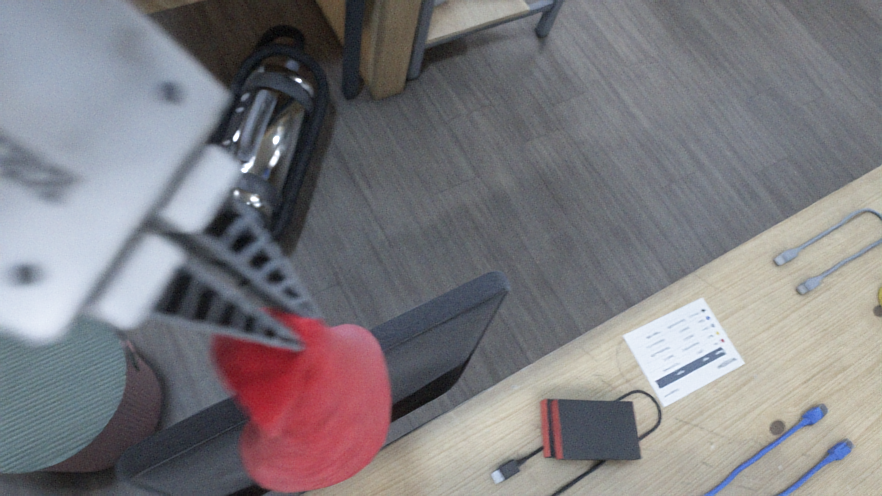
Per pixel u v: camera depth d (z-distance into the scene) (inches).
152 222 6.79
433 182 70.28
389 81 71.33
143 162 5.75
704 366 30.62
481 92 77.37
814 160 82.82
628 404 27.30
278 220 57.44
